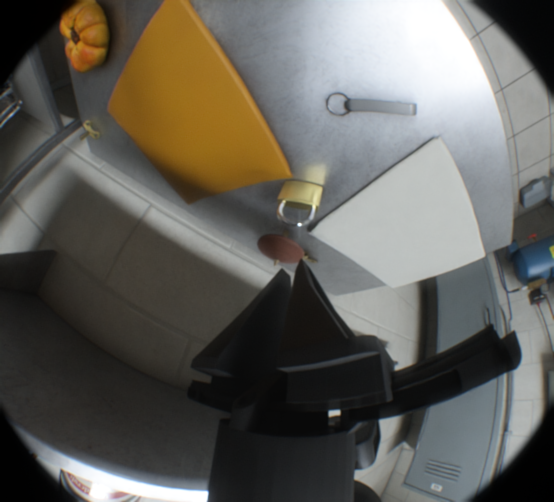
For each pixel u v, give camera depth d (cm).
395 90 8.9
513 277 45.1
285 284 11.9
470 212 13.8
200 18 5.6
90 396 7.5
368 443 5.0
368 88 9.9
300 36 7.3
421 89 7.4
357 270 36.5
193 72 10.8
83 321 18.9
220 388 7.1
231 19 6.2
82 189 24.1
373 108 10.7
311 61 9.4
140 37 6.1
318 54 8.6
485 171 9.0
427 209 17.6
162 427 10.8
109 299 24.0
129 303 26.4
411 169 14.6
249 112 14.8
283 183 23.8
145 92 12.5
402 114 9.7
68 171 21.6
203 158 21.7
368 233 26.0
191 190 29.0
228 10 5.3
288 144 18.4
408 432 56.5
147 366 23.8
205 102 14.2
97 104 13.5
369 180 18.7
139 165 27.0
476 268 56.9
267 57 9.7
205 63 9.9
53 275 16.7
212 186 26.5
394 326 70.1
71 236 21.2
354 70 8.9
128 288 27.1
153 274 31.0
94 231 25.1
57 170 19.3
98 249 25.0
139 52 7.4
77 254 21.6
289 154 19.6
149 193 34.7
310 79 11.0
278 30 7.1
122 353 21.9
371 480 31.4
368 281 39.0
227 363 6.5
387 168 16.3
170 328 29.5
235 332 7.7
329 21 5.4
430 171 13.5
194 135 18.5
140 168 27.8
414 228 21.2
